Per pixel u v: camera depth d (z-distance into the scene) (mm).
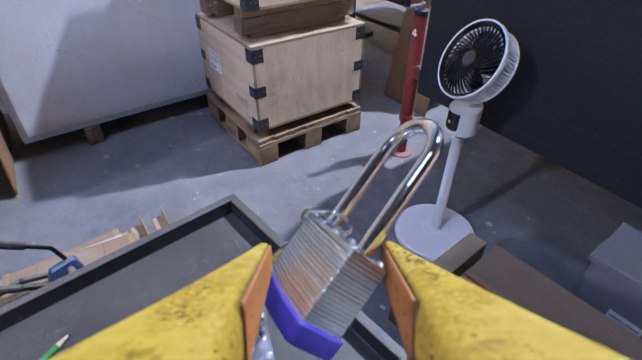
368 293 133
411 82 1837
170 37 2141
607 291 1049
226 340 86
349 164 2010
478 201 1799
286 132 1977
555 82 1182
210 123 2311
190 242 554
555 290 1111
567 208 1769
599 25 1033
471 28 1203
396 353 406
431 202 1789
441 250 1523
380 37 3537
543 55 1183
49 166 1962
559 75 1165
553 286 1122
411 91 1863
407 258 130
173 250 542
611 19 1006
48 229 1620
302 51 1790
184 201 1771
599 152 1148
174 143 2140
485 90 1173
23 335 438
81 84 1990
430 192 1845
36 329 444
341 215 157
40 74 1866
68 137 2176
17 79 1820
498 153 2108
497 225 1678
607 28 1021
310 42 1790
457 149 1357
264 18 1685
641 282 971
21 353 421
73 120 2044
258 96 1772
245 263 127
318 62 1874
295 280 139
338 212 158
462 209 1755
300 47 1772
